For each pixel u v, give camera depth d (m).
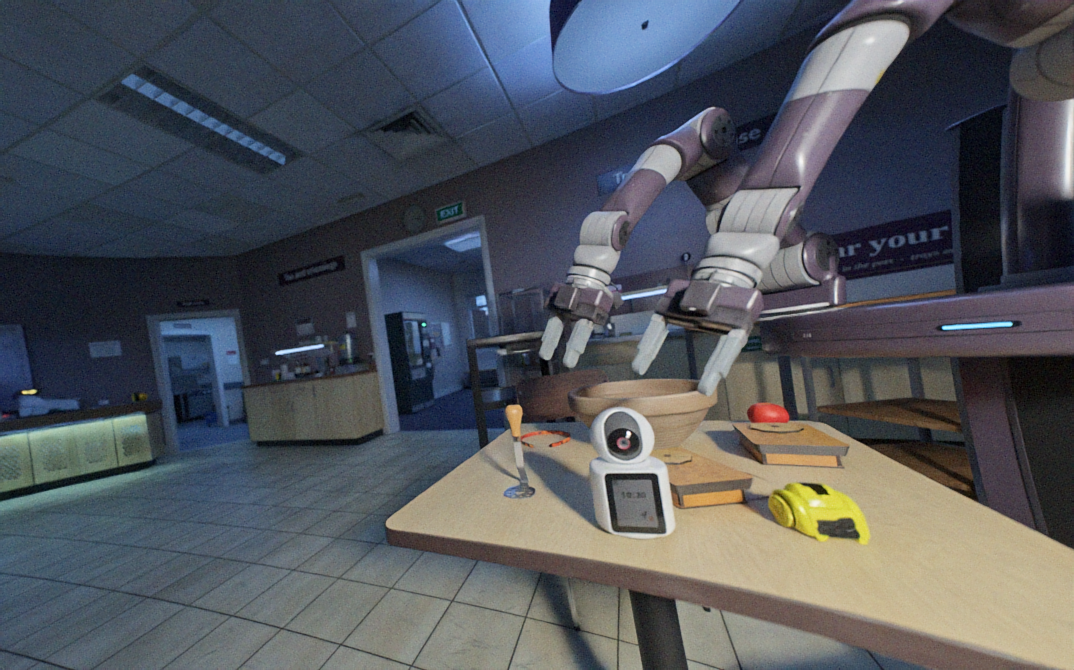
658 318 0.508
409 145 3.521
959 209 0.714
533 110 3.257
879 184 2.879
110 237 4.888
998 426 0.707
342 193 4.296
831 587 0.370
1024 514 0.707
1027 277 0.617
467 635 1.323
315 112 2.934
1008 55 2.686
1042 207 0.608
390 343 6.409
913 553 0.415
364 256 4.887
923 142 2.802
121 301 5.599
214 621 1.621
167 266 5.766
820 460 0.624
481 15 2.319
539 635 1.286
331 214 4.837
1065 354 0.489
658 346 0.520
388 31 2.343
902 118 2.832
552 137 3.721
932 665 0.327
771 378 2.686
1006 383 0.691
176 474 4.357
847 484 0.563
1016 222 0.624
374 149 3.505
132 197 3.951
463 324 9.598
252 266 5.853
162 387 5.716
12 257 5.203
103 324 5.516
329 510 2.600
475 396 2.161
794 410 1.460
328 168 3.733
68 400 4.998
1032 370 0.671
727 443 0.775
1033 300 0.495
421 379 6.599
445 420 5.398
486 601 1.475
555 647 1.233
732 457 0.698
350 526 2.299
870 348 0.612
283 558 2.035
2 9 2.162
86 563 2.420
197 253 5.730
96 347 5.475
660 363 2.961
